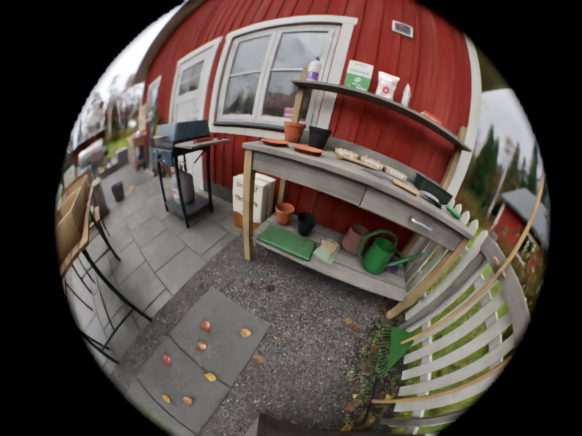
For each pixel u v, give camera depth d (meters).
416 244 1.172
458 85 0.368
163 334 0.501
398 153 0.927
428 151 0.811
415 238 1.072
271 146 0.698
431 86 0.521
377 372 0.596
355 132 0.968
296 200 1.434
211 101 1.182
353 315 0.966
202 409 0.224
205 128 1.023
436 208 0.552
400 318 0.956
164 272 0.843
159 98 1.352
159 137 0.751
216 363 0.513
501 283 0.186
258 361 0.606
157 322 0.538
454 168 0.694
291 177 0.720
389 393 0.441
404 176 0.796
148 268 0.795
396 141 0.880
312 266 0.981
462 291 0.468
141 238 0.969
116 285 0.502
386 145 0.937
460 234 0.497
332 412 0.377
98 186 0.635
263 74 0.938
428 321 0.649
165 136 0.773
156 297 0.666
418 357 0.506
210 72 0.981
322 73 0.819
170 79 1.093
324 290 1.115
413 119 0.706
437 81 0.470
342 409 0.391
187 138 0.895
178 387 0.272
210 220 1.468
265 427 0.191
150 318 0.518
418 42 0.302
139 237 0.966
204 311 0.745
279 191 1.350
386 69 0.616
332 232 1.330
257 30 0.615
